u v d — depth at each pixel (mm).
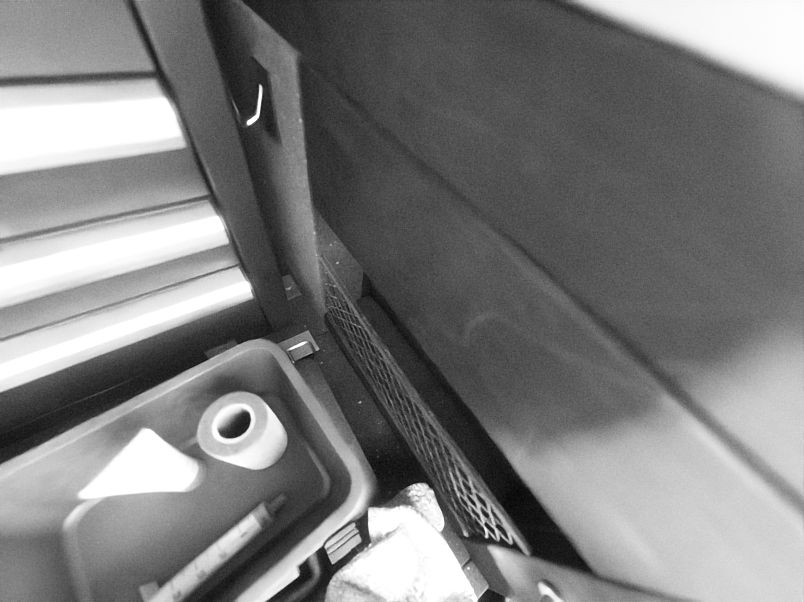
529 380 139
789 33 51
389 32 126
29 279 197
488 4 90
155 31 166
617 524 131
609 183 84
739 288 71
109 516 267
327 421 258
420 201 150
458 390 201
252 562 262
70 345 254
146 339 326
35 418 322
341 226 251
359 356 428
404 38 121
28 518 234
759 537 86
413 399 282
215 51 186
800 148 56
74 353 257
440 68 113
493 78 98
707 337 80
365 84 154
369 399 425
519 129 98
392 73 135
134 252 222
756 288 69
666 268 81
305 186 284
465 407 383
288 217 390
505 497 355
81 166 191
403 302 214
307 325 476
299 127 237
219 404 241
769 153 59
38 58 151
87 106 157
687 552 108
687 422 90
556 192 97
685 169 70
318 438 282
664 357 91
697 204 71
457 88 111
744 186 64
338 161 206
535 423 148
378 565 274
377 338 308
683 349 86
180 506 278
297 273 500
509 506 332
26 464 211
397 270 201
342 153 197
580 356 111
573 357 113
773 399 74
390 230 187
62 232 211
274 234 525
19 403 297
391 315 458
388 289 226
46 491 236
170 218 234
